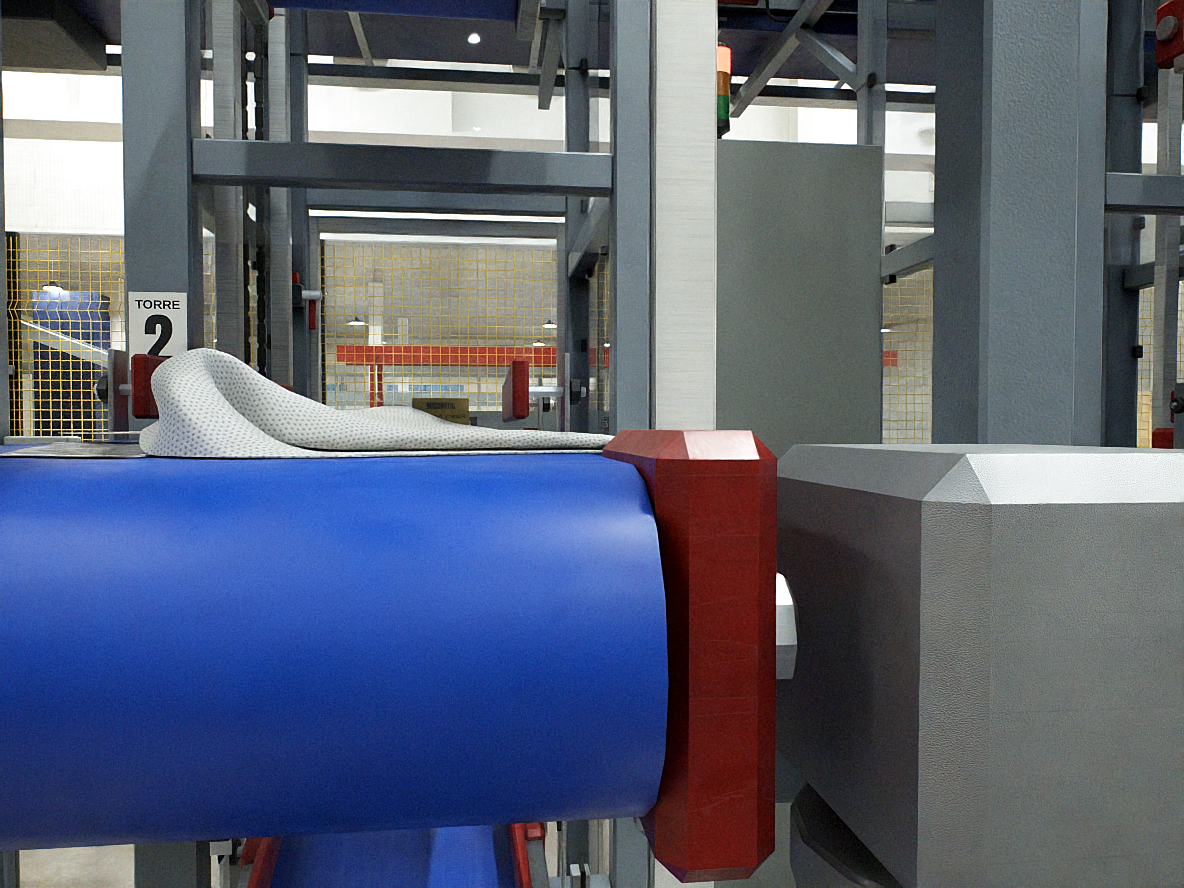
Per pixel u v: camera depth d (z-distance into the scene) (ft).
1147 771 0.718
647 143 4.593
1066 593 0.704
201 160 4.344
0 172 6.885
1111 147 7.871
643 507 0.807
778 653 0.868
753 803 0.798
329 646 0.708
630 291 4.606
